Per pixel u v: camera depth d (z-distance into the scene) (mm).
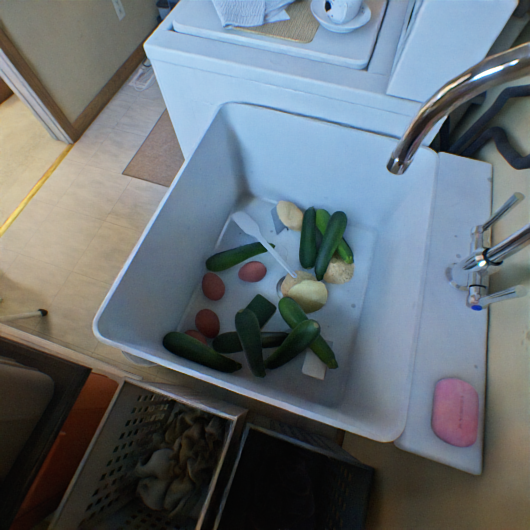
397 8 750
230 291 822
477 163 614
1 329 1010
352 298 816
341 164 736
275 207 909
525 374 380
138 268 544
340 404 702
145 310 605
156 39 689
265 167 827
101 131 1814
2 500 571
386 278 687
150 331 647
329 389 721
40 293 1387
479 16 461
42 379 615
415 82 575
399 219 734
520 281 440
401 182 724
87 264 1450
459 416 394
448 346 461
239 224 849
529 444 344
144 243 541
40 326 1324
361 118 675
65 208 1583
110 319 505
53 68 1529
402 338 501
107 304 487
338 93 640
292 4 724
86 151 1748
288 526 805
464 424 390
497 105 549
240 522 1040
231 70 670
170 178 1657
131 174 1670
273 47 670
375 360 587
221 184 802
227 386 436
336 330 780
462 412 396
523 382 380
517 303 433
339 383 726
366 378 602
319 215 871
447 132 801
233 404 1199
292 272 821
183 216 652
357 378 655
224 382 438
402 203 750
